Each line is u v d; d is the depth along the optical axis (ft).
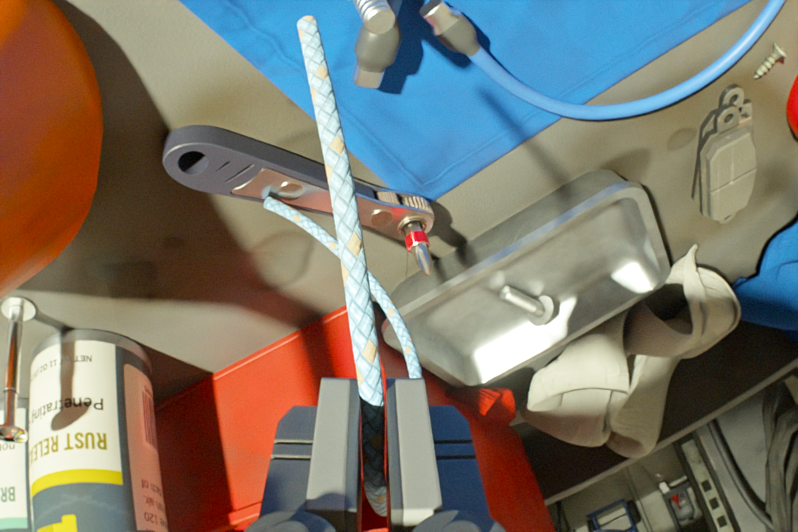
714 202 0.951
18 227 0.494
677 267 1.116
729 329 1.159
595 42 0.714
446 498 0.278
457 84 0.717
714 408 1.472
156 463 0.844
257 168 0.690
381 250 0.919
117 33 0.543
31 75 0.459
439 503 0.257
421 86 0.706
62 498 0.693
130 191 0.702
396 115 0.730
